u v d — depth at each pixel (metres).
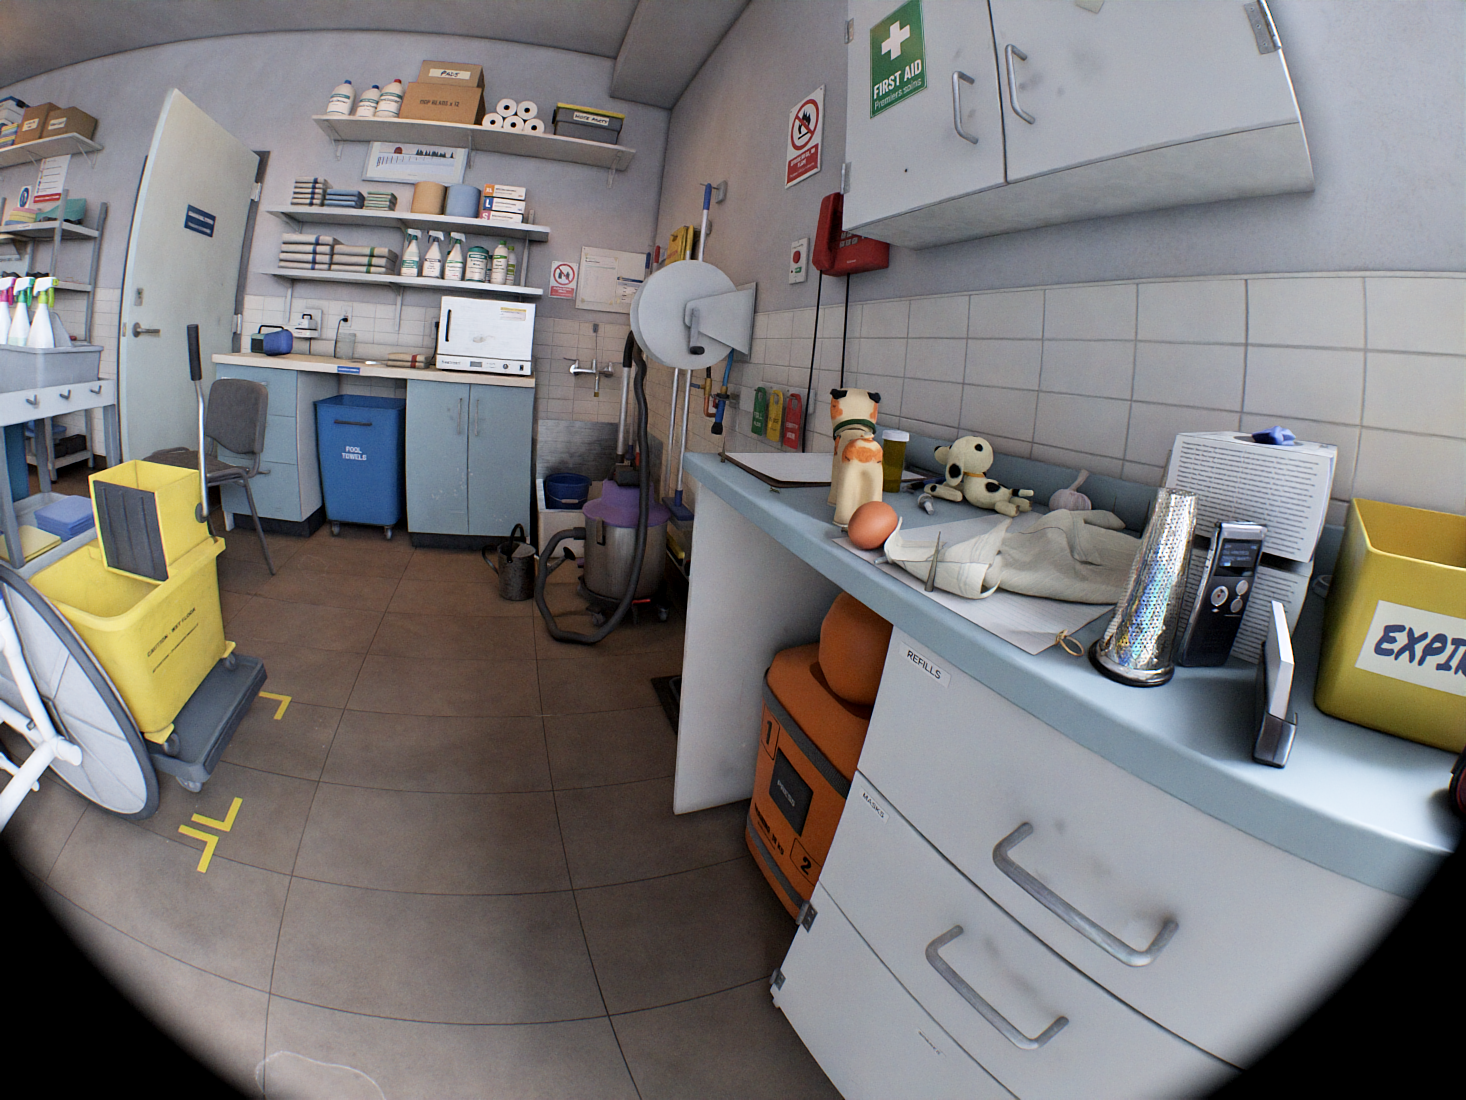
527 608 1.766
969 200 0.613
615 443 2.998
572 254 2.831
